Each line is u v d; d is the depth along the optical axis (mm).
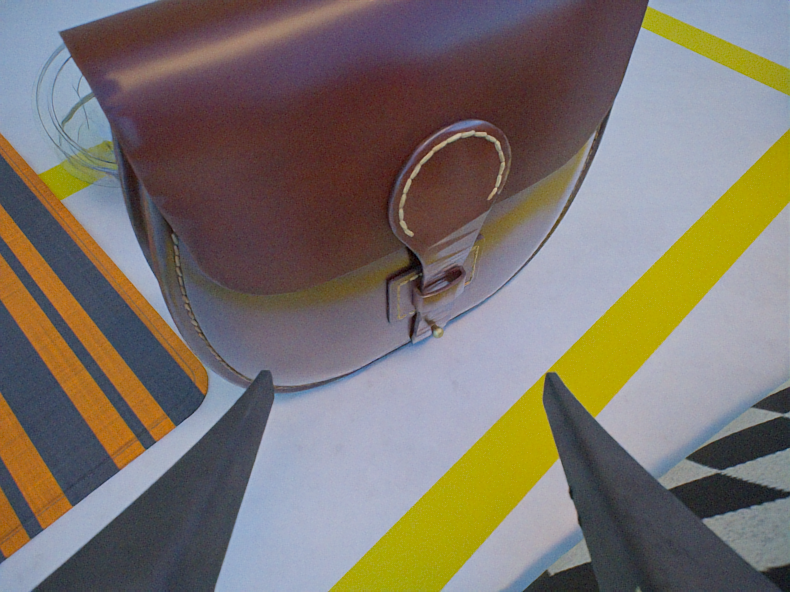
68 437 325
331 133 182
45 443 323
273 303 235
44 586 106
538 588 233
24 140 471
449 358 357
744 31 564
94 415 332
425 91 191
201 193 175
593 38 220
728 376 351
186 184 171
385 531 299
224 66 160
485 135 214
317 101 174
